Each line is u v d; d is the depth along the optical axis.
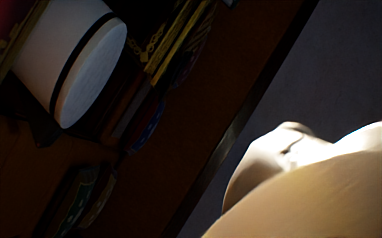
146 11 3.039
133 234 3.650
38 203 2.353
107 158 3.298
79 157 2.613
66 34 1.401
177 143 3.680
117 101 3.018
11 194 1.909
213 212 3.750
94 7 1.460
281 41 3.721
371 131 0.075
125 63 3.014
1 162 1.654
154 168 3.675
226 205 0.090
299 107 3.776
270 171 0.083
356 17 3.803
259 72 3.699
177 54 2.460
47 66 1.409
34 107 1.514
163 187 3.663
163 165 3.674
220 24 3.724
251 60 3.699
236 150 3.773
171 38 2.444
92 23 1.426
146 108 3.277
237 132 3.687
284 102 3.782
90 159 2.860
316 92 3.778
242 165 0.090
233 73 3.697
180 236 3.748
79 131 2.676
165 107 3.700
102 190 3.138
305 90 3.782
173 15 2.465
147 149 3.686
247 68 3.696
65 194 2.486
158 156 3.679
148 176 3.673
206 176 3.677
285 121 3.773
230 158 3.771
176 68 2.408
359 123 3.750
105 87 3.019
